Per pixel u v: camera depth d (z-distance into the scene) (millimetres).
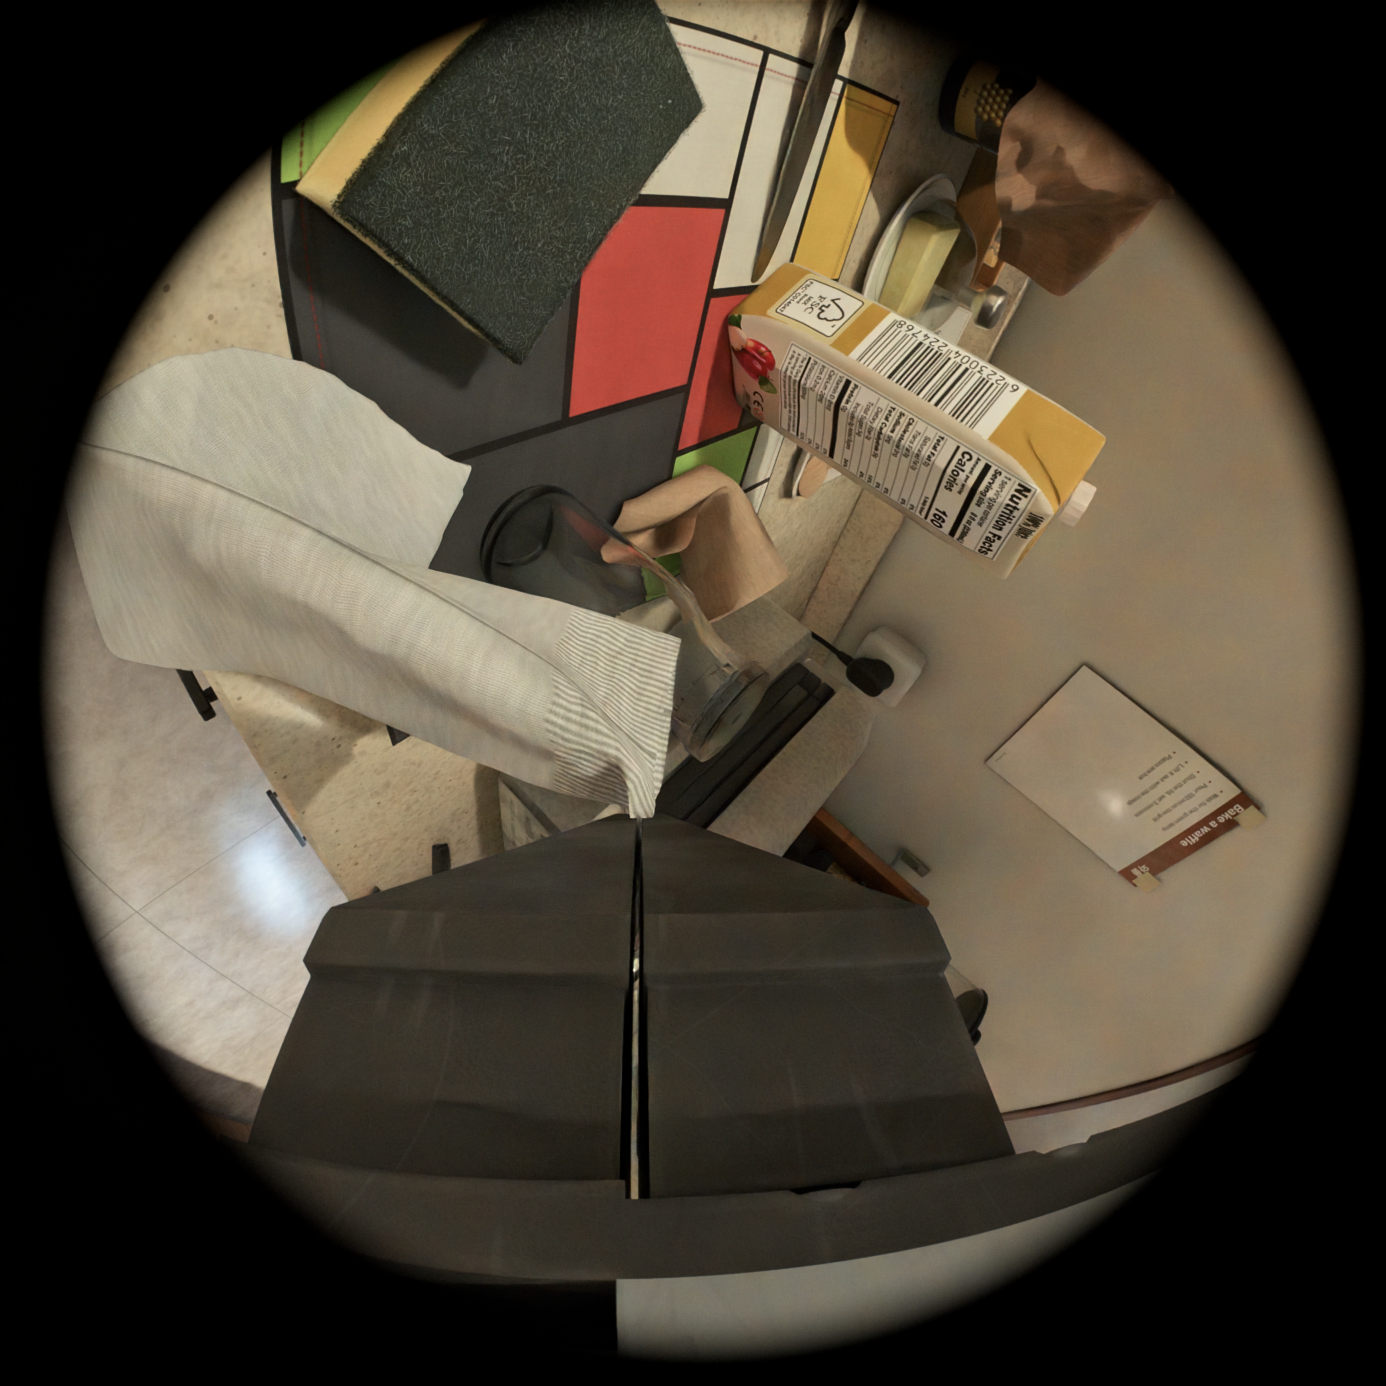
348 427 178
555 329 221
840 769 441
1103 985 801
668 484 335
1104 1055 859
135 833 1117
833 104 248
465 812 414
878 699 792
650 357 273
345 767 283
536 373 228
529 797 353
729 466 401
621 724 149
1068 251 345
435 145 118
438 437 212
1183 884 650
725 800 400
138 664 941
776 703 468
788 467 483
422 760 333
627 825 110
